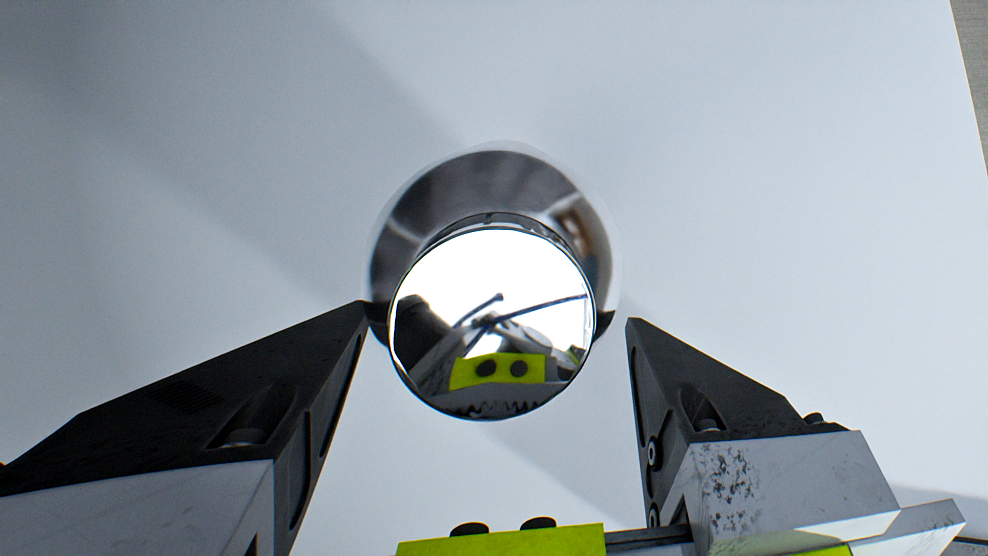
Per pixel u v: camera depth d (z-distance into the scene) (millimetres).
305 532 317
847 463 117
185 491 77
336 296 351
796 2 471
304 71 378
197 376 100
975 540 394
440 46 403
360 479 329
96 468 79
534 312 109
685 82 436
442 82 398
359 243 361
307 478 105
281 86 373
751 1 463
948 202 457
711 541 94
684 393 134
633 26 437
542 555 74
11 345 312
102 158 341
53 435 84
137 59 357
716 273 407
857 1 483
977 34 1519
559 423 362
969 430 417
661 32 441
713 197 420
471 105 398
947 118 475
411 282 100
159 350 323
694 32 446
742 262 413
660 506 120
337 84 381
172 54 362
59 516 72
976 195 464
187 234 340
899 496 394
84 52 352
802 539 103
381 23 398
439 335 102
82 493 74
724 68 445
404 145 382
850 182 444
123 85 352
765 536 98
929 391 418
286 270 347
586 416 366
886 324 423
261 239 348
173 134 351
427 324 101
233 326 334
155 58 360
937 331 430
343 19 392
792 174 436
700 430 119
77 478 77
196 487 77
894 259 437
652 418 135
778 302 411
